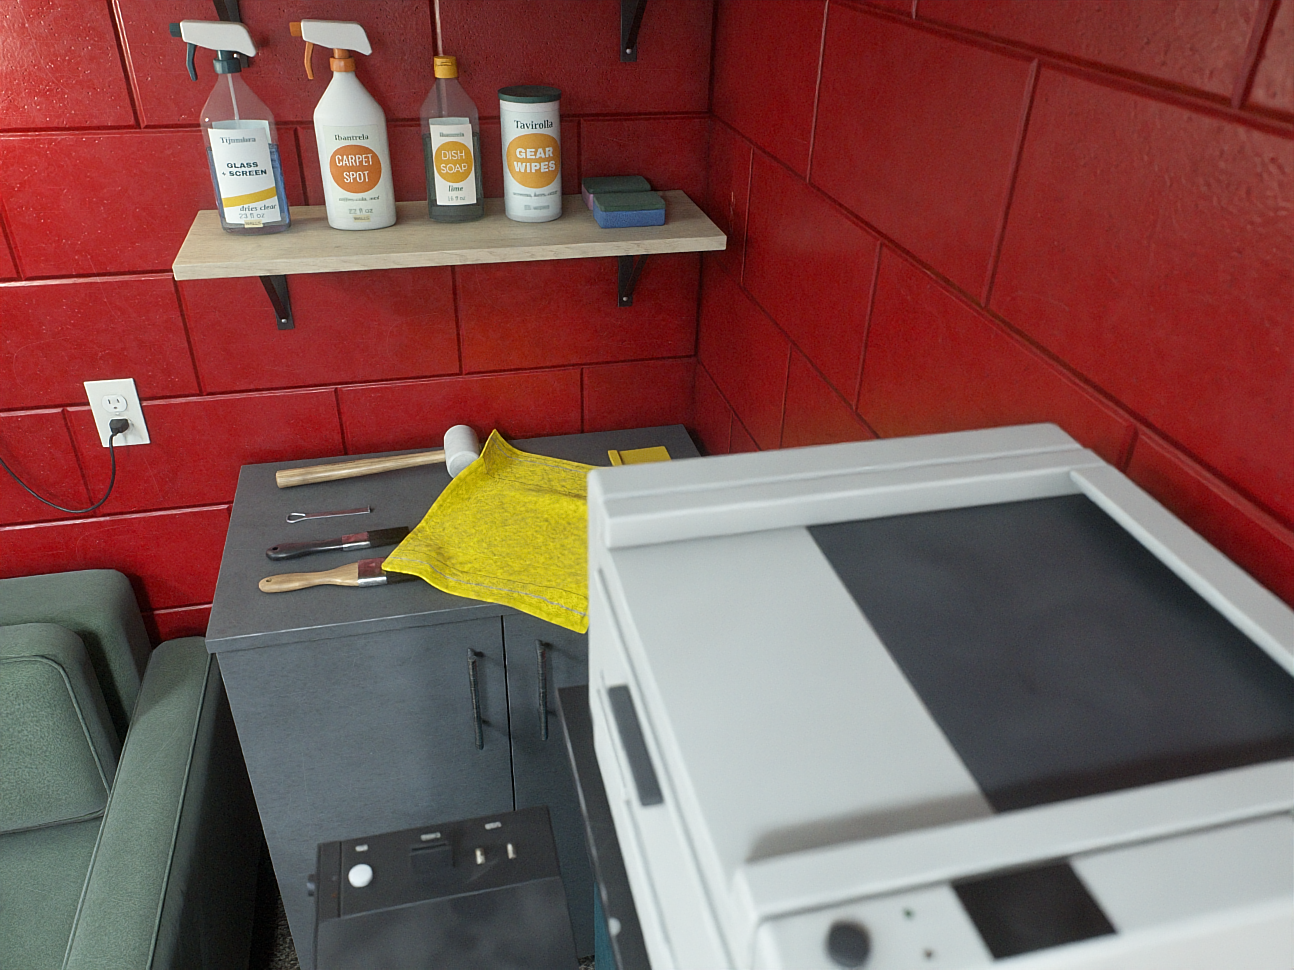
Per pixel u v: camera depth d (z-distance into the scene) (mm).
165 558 1697
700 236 1368
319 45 1349
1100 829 388
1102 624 530
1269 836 387
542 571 1379
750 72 1332
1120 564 577
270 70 1351
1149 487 673
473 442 1589
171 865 1348
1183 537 563
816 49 1120
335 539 1419
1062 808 396
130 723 1560
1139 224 657
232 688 1302
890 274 1003
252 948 1858
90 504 1615
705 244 1372
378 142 1309
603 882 604
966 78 836
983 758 447
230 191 1293
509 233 1361
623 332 1676
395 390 1635
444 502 1508
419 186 1476
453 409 1677
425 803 1494
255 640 1264
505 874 741
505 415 1706
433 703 1395
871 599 544
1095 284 705
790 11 1180
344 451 1671
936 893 362
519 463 1629
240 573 1367
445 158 1344
